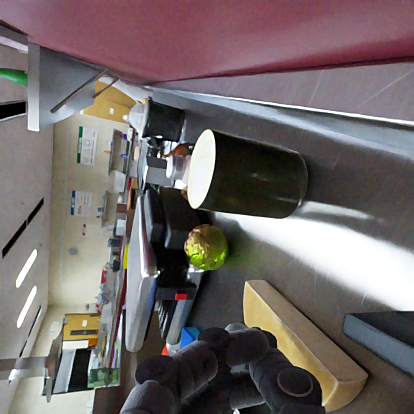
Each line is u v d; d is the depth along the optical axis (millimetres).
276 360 152
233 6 85
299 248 250
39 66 708
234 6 85
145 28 151
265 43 114
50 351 4765
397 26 68
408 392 148
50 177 6357
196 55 191
